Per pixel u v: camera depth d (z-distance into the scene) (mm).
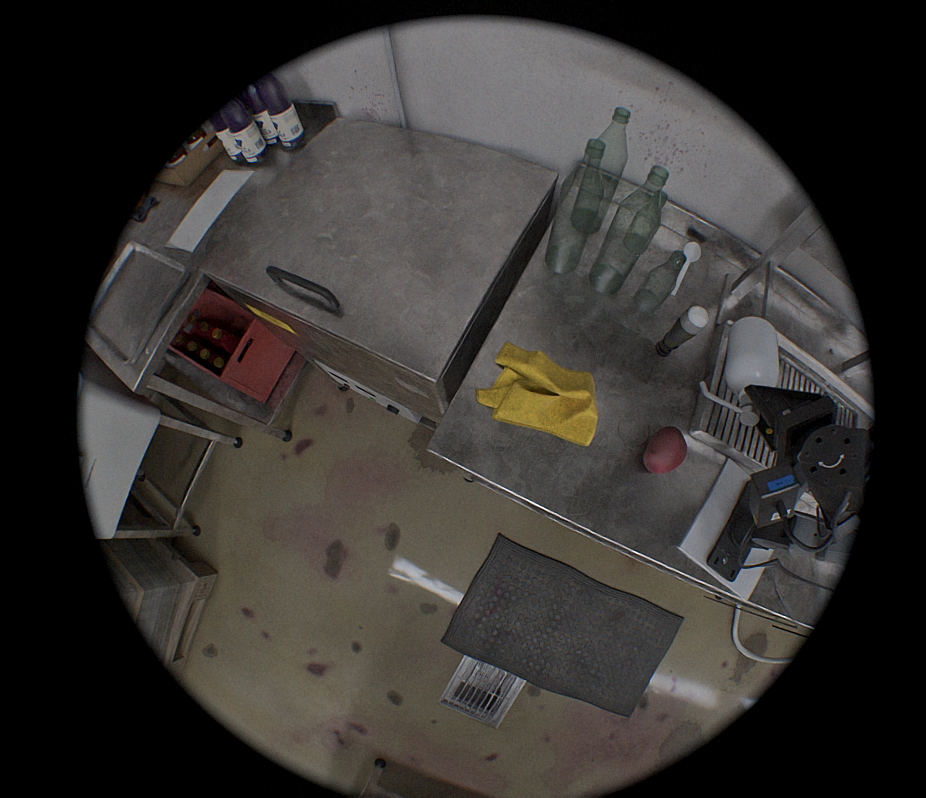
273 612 1334
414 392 754
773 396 372
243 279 653
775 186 498
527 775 1149
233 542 1404
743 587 549
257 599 1346
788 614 535
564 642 1299
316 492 1458
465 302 627
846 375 639
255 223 691
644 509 599
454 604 1349
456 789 1133
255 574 1372
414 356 604
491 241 658
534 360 639
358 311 626
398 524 1426
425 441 1504
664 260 720
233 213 781
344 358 788
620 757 1153
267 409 1338
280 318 727
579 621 1318
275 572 1376
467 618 1330
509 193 689
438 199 687
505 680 1357
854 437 214
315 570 1381
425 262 648
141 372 678
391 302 629
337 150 740
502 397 637
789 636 1243
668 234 738
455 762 1173
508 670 1275
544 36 460
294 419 1534
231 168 833
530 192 690
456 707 1242
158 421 993
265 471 1480
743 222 619
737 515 568
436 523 1426
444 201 685
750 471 609
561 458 623
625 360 664
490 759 1175
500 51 524
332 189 705
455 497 1449
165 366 1518
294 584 1365
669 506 599
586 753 1169
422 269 645
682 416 637
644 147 599
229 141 753
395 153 728
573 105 585
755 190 535
